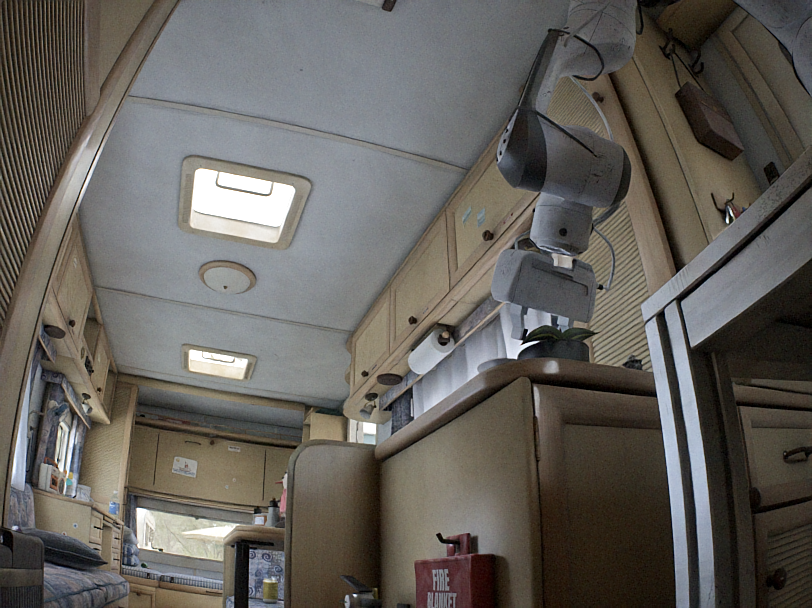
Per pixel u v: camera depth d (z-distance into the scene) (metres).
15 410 0.693
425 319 2.127
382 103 1.688
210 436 4.461
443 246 2.088
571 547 0.498
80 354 2.553
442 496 0.670
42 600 0.572
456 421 0.674
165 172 1.927
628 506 0.545
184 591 3.352
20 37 0.435
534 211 0.816
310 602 0.781
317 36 1.439
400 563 0.754
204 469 4.310
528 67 1.542
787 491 0.657
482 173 1.873
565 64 0.686
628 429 0.591
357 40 1.459
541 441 0.531
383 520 0.851
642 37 1.172
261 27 1.393
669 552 0.538
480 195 1.868
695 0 1.123
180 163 1.890
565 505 0.509
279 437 4.880
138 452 4.135
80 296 2.414
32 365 2.184
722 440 0.299
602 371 0.599
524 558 0.479
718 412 0.308
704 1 1.119
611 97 1.124
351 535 0.859
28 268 0.656
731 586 0.248
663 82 1.074
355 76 1.584
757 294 0.261
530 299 0.744
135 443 4.157
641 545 0.528
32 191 0.630
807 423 0.756
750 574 0.254
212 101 1.636
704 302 0.308
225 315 2.981
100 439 3.547
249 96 1.632
